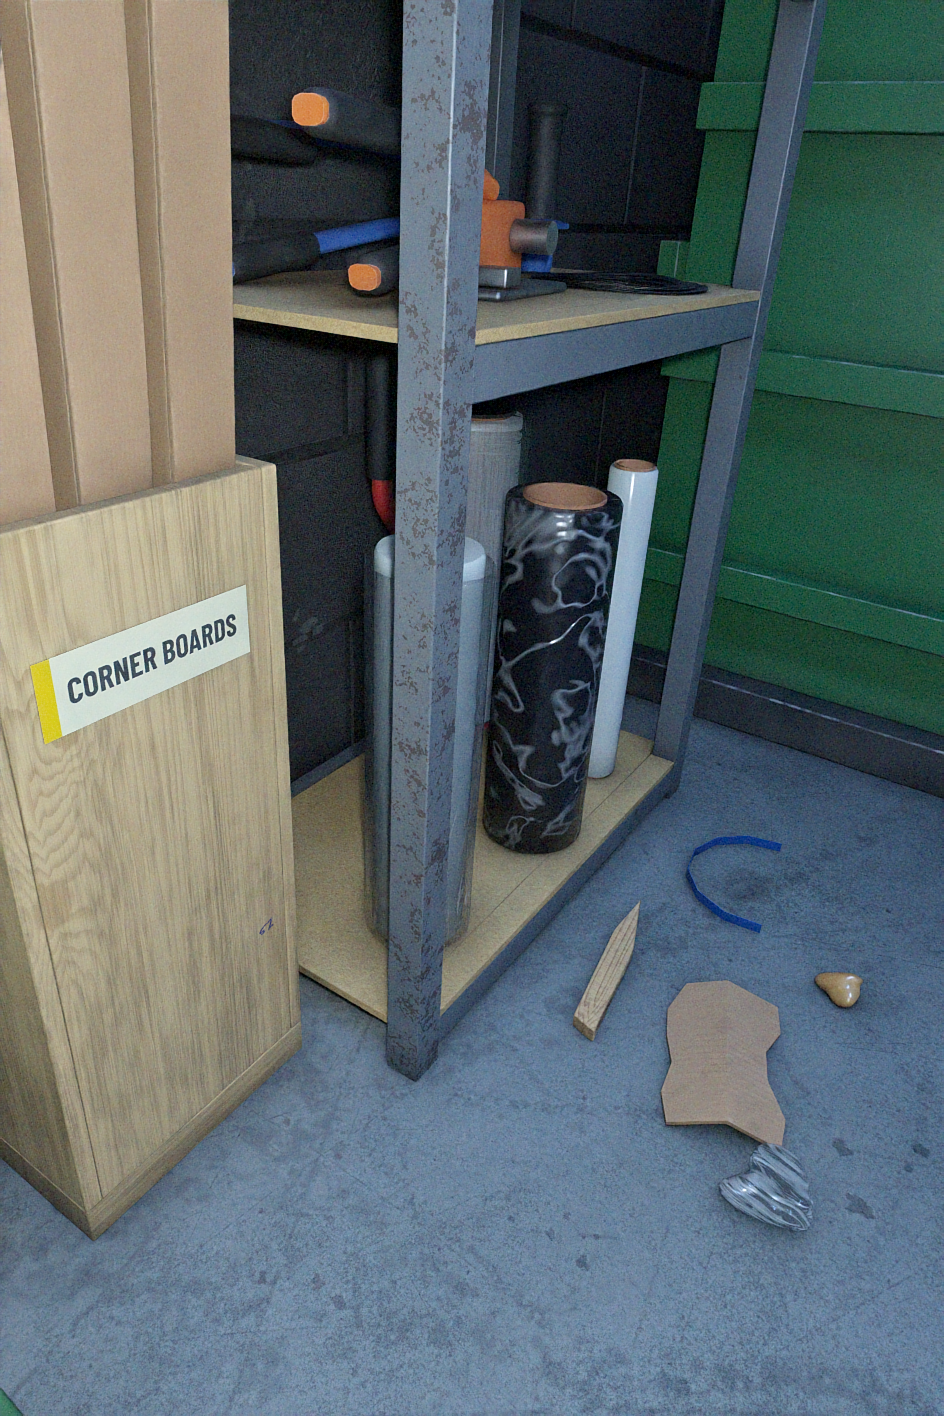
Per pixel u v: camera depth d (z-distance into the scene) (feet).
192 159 1.650
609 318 2.357
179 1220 2.394
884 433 4.041
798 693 4.688
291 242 2.535
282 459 3.362
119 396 1.704
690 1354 2.179
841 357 4.025
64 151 1.461
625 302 2.588
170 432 1.839
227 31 1.616
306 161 2.516
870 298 3.883
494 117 3.507
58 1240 2.334
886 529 4.180
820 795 4.299
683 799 4.210
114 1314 2.189
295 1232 2.383
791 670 4.673
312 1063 2.843
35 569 1.632
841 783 4.399
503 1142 2.640
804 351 4.098
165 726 2.002
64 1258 2.296
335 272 2.952
